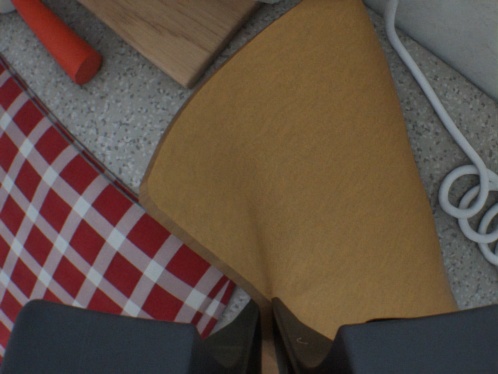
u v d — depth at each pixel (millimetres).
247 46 146
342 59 177
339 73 176
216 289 207
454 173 256
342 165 179
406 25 275
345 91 179
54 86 208
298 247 158
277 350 105
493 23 219
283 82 159
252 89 149
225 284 211
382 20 272
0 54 196
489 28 225
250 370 68
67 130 205
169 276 201
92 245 193
